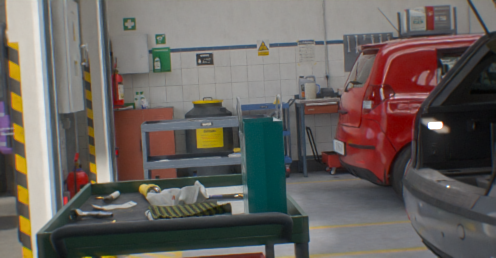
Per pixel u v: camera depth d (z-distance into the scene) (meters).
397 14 10.001
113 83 9.176
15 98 5.219
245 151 1.670
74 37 5.680
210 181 2.439
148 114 9.401
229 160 5.912
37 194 5.261
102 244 1.629
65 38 5.630
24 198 5.253
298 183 8.973
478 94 4.602
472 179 4.149
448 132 4.307
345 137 7.394
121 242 1.632
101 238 1.628
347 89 7.606
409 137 6.836
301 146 10.007
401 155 6.873
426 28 9.732
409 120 6.838
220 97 9.910
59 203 5.351
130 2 9.782
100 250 1.629
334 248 5.519
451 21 10.059
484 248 3.207
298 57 9.948
